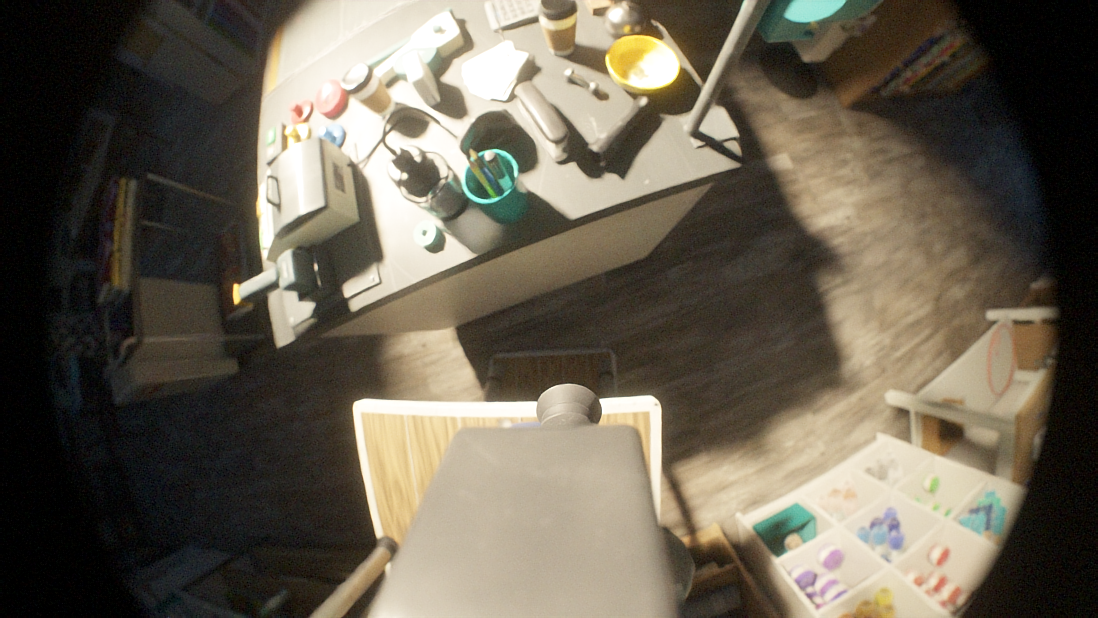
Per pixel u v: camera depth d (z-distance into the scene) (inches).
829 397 48.16
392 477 16.90
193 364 47.36
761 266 50.85
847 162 48.81
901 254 46.61
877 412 46.33
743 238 51.39
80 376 42.55
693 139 17.51
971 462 30.53
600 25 18.66
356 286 19.61
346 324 24.28
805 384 48.98
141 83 94.49
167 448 69.50
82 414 51.89
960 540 16.92
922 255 45.67
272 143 20.51
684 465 51.13
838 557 29.90
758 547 39.86
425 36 18.77
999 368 34.56
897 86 39.37
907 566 20.48
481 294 33.61
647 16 18.30
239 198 65.86
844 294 48.48
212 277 66.26
